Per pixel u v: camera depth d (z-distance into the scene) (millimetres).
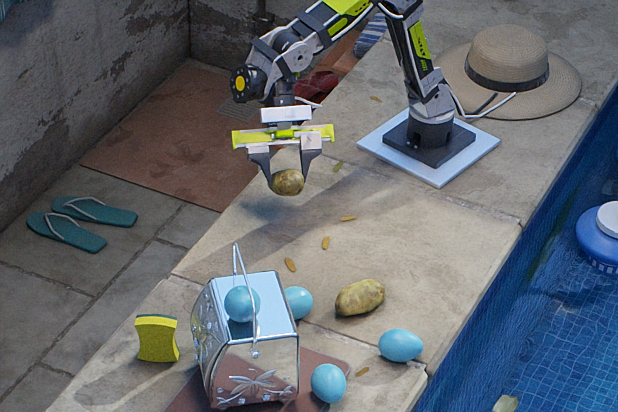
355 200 2872
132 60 4498
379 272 2722
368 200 2875
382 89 3153
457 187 2923
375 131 3020
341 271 2717
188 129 4525
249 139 2634
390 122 3047
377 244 2780
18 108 4004
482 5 3431
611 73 3259
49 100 4137
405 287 2697
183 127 4531
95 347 3820
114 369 2493
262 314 2353
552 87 3173
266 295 2386
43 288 3969
